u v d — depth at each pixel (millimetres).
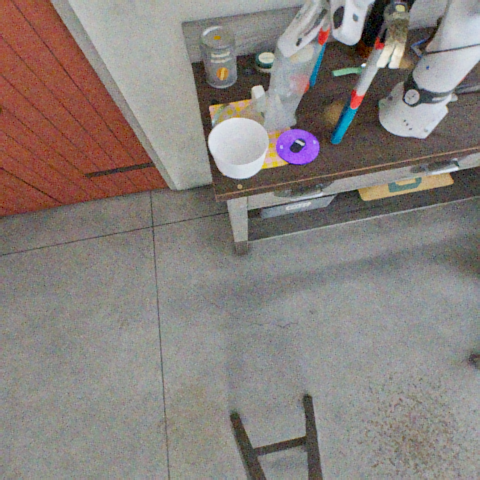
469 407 1180
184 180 1569
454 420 1161
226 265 1464
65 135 1099
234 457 1124
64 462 1127
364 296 1383
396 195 1345
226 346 1299
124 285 1429
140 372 1259
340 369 1250
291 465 1110
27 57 785
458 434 1142
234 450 1133
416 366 1249
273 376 1243
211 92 798
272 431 1158
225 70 750
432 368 1244
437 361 1256
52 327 1349
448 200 1328
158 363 1274
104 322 1354
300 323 1335
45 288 1431
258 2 741
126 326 1344
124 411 1197
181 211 1606
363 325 1326
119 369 1266
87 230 1566
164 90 951
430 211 1576
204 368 1261
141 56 818
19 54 773
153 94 958
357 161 686
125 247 1518
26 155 1161
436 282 1406
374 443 1134
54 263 1487
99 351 1300
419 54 844
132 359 1283
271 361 1268
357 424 1162
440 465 1101
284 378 1239
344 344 1293
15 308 1391
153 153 1284
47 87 891
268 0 742
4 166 1198
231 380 1239
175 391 1225
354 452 1123
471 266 1437
